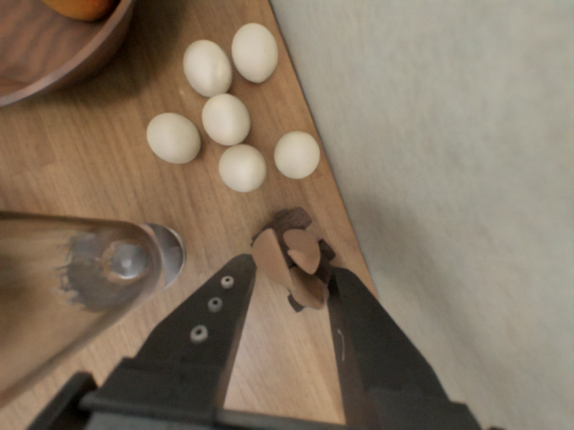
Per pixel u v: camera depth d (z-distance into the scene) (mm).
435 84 72
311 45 149
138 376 64
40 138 178
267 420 67
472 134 66
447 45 64
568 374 64
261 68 162
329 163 199
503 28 51
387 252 149
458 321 103
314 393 186
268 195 188
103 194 180
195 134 159
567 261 55
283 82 191
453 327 108
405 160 99
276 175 189
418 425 63
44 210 177
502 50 52
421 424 63
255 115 189
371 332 97
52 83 115
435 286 111
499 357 87
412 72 79
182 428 60
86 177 179
